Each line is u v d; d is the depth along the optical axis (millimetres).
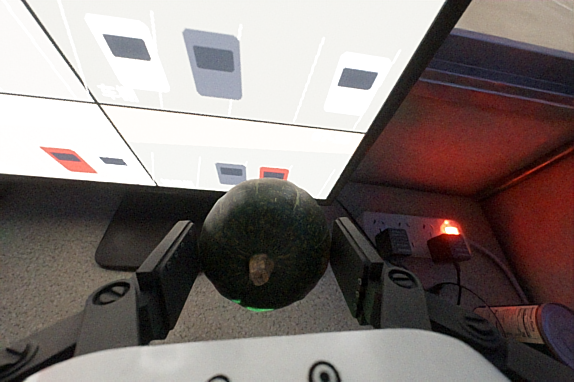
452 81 236
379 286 76
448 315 65
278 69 124
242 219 94
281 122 158
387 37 109
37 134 173
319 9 100
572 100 243
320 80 130
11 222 298
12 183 324
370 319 78
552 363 54
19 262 273
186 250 96
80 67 125
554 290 310
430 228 348
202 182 232
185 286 94
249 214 94
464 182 409
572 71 246
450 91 243
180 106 148
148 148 186
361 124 159
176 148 185
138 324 57
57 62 123
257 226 93
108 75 129
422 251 324
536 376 51
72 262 282
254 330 267
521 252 358
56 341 55
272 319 276
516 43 235
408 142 331
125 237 296
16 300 252
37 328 241
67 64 124
